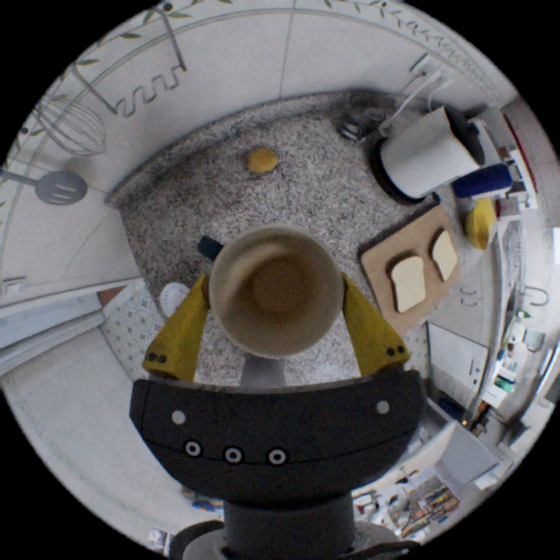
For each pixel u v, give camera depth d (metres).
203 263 0.305
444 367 1.152
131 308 1.137
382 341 0.078
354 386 0.061
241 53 0.101
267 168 0.273
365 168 0.313
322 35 0.080
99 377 0.827
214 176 0.289
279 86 0.197
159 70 0.072
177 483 0.693
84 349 0.807
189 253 0.300
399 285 0.316
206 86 0.142
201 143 0.258
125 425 0.769
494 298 0.529
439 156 0.162
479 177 0.222
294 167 0.301
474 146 0.103
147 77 0.072
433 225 0.326
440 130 0.127
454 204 0.347
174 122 0.182
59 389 0.364
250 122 0.263
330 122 0.294
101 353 0.987
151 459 0.719
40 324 0.362
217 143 0.280
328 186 0.311
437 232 0.330
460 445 0.592
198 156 0.279
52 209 0.109
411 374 0.061
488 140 0.148
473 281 0.683
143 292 1.138
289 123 0.287
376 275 0.322
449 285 0.351
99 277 0.472
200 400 0.053
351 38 0.080
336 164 0.307
